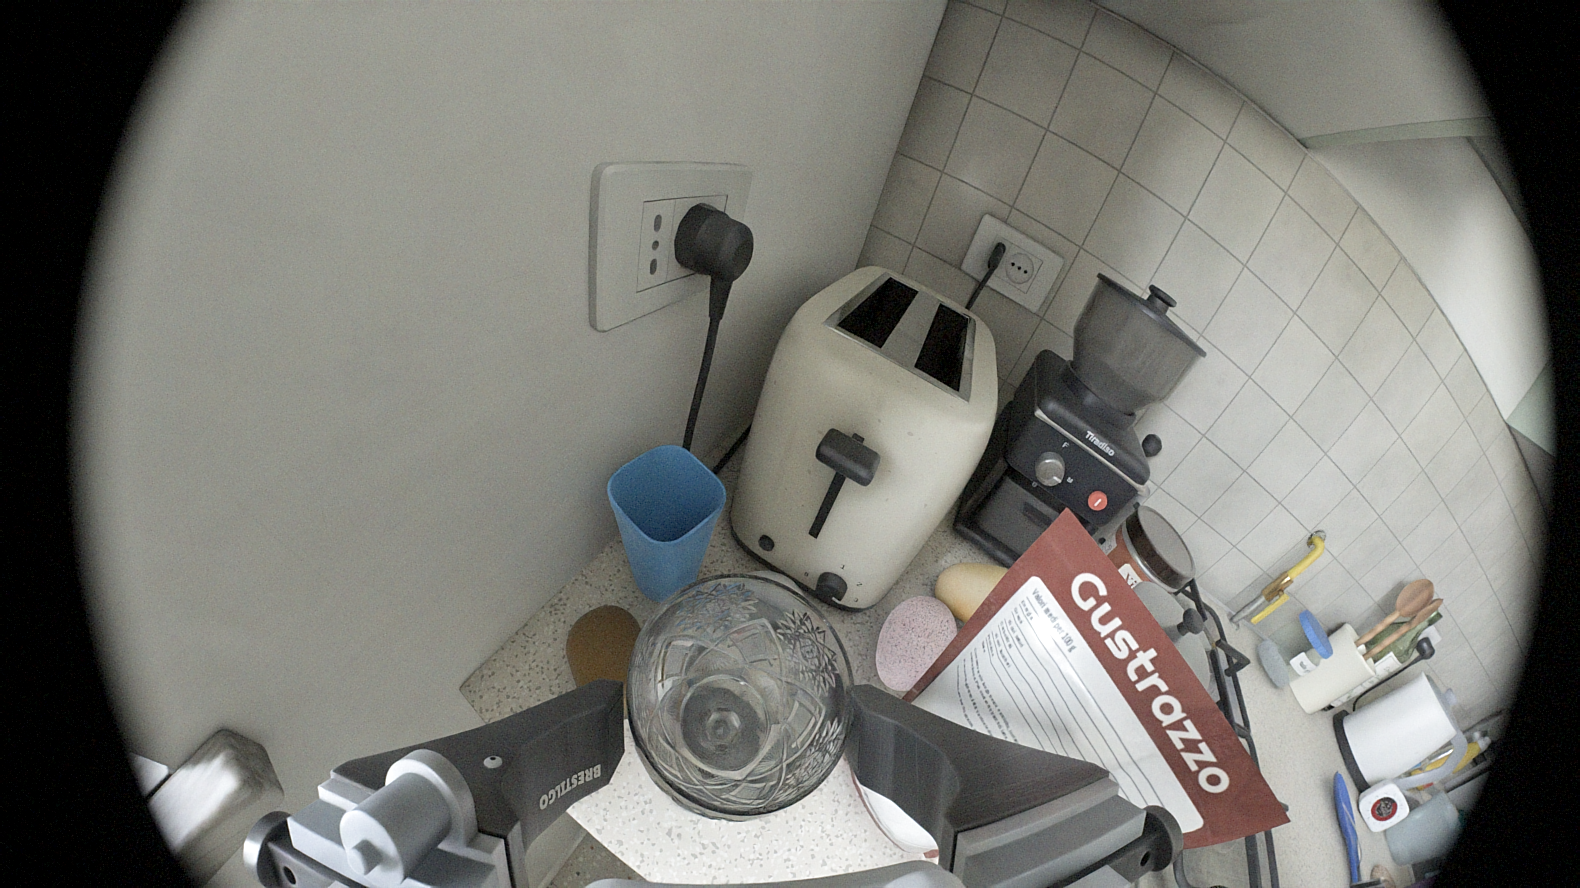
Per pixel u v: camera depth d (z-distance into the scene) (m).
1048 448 0.326
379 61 0.051
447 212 0.093
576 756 0.083
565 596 0.251
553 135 0.113
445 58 0.066
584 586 0.262
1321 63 0.117
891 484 0.231
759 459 0.270
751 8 0.151
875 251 0.530
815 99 0.248
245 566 0.057
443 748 0.054
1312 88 0.145
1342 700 0.317
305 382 0.069
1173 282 0.364
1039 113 0.357
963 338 0.334
